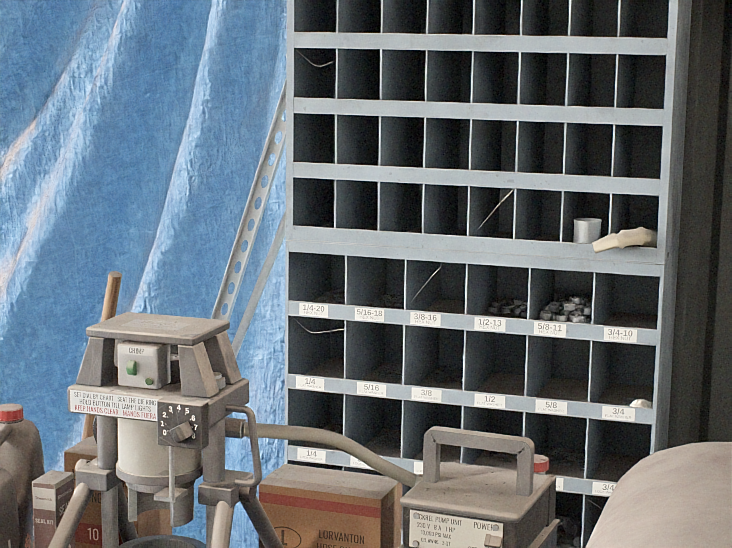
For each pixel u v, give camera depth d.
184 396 1.934
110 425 2.035
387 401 3.471
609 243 2.873
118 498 2.149
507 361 3.354
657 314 3.220
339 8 3.030
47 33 3.590
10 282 3.595
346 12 3.077
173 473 1.935
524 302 3.233
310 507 2.180
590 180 2.904
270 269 3.310
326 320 3.453
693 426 3.477
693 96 3.314
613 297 3.246
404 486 3.185
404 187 3.247
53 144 3.617
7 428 2.236
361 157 3.251
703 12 3.280
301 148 3.199
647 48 2.822
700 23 3.282
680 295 3.402
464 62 3.266
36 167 3.635
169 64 3.505
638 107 3.156
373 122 3.321
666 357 3.078
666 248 2.901
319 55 3.271
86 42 3.550
